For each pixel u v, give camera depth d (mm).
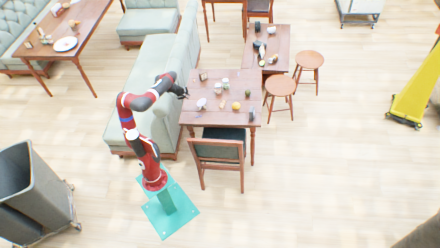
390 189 2816
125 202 2946
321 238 2585
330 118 3412
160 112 2527
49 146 3471
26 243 2532
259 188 2932
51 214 2455
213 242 2637
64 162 3309
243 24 4325
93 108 3810
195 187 2993
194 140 2276
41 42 3526
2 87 4224
